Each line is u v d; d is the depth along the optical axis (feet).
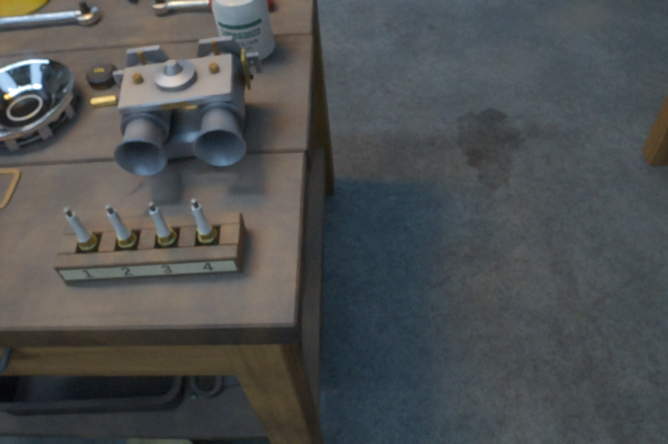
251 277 2.058
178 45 2.902
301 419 2.795
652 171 5.771
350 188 5.898
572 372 4.606
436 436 4.389
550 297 5.019
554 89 6.573
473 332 4.878
